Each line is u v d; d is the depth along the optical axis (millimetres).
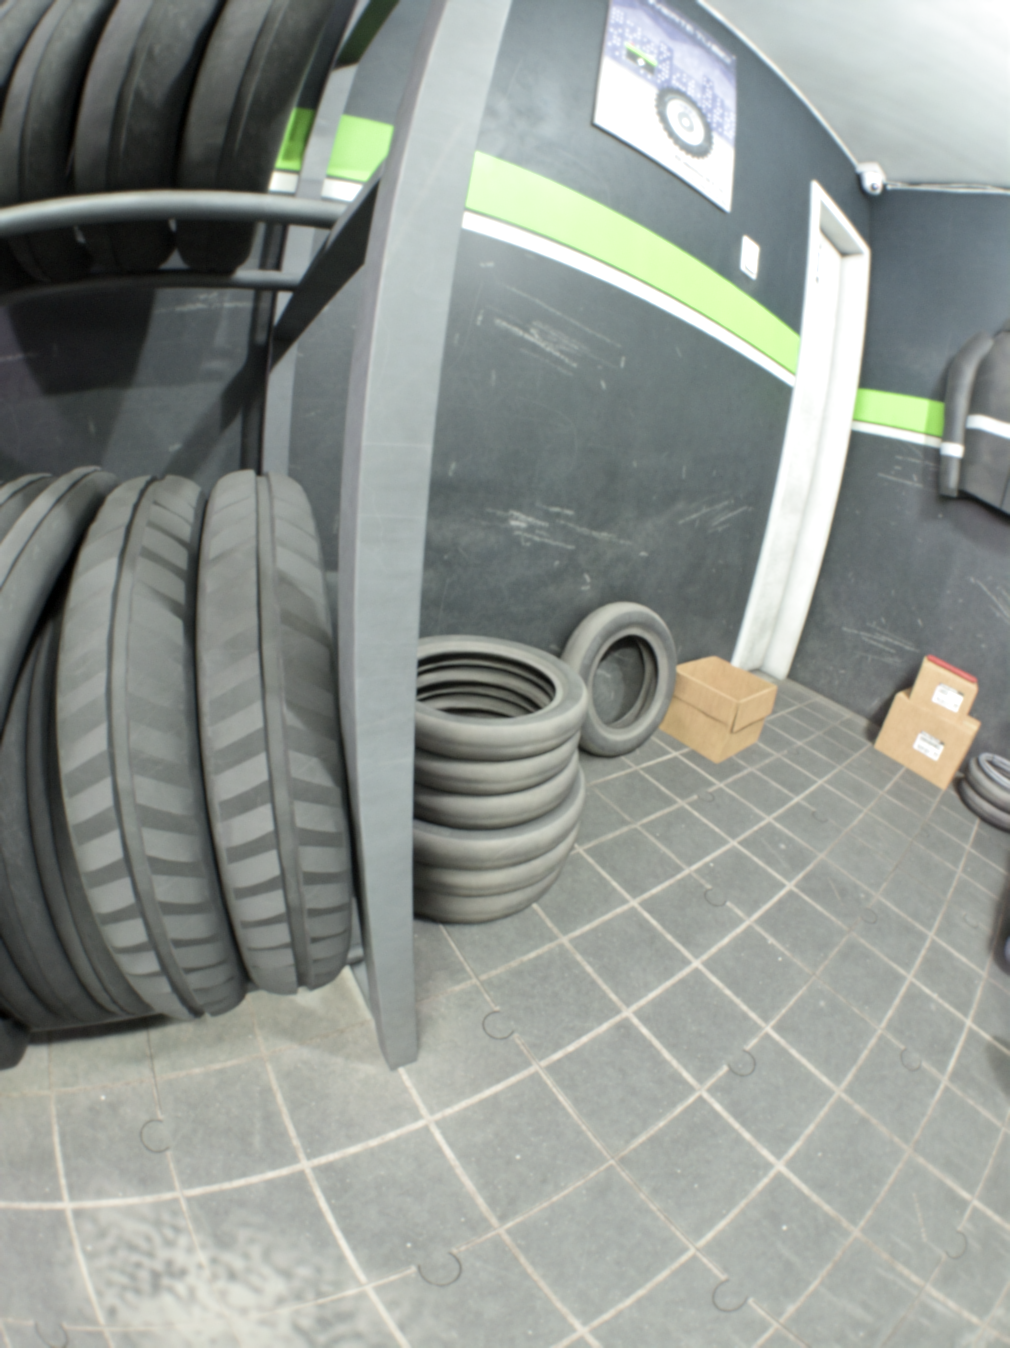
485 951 725
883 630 1672
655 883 903
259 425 661
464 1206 364
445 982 662
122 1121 334
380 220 185
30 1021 247
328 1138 413
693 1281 268
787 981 691
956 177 756
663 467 1159
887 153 850
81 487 281
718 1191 378
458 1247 315
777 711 1731
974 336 1002
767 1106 485
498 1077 532
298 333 553
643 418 1060
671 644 1314
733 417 1221
